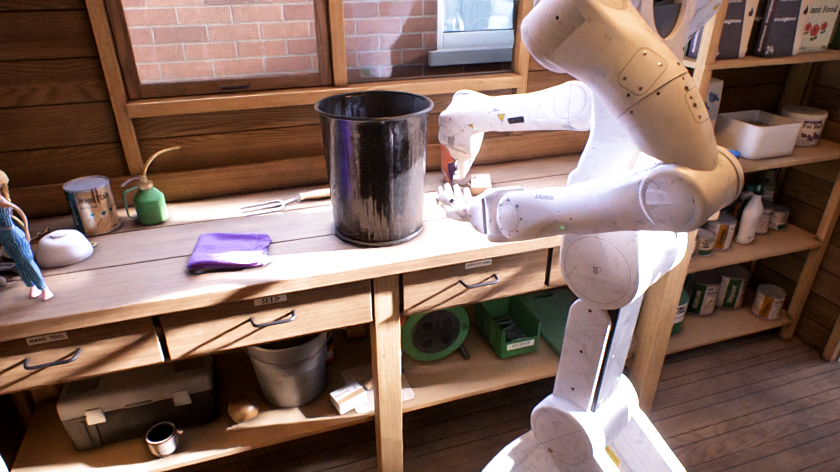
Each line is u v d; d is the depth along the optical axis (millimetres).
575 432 1121
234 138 1669
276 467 1837
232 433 1604
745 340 2428
